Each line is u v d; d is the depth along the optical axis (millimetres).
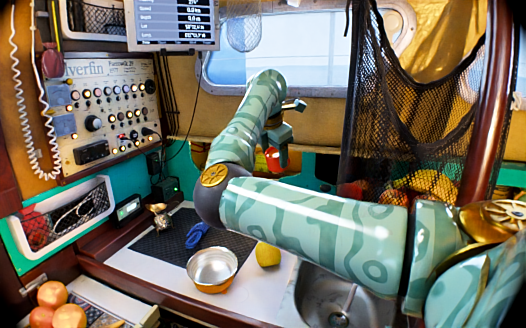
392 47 663
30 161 594
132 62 863
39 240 607
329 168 1168
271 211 274
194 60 905
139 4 581
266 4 742
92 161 758
